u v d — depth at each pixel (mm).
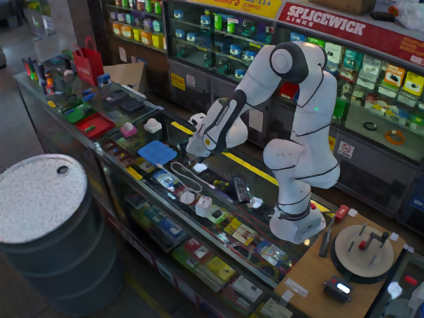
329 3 2028
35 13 5621
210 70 2997
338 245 1098
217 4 2495
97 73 2137
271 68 887
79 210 1489
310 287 1019
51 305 1899
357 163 2333
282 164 998
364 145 2209
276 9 2195
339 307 955
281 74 860
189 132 1718
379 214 2417
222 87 2947
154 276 2101
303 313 963
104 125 1793
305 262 1094
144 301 1959
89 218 1590
